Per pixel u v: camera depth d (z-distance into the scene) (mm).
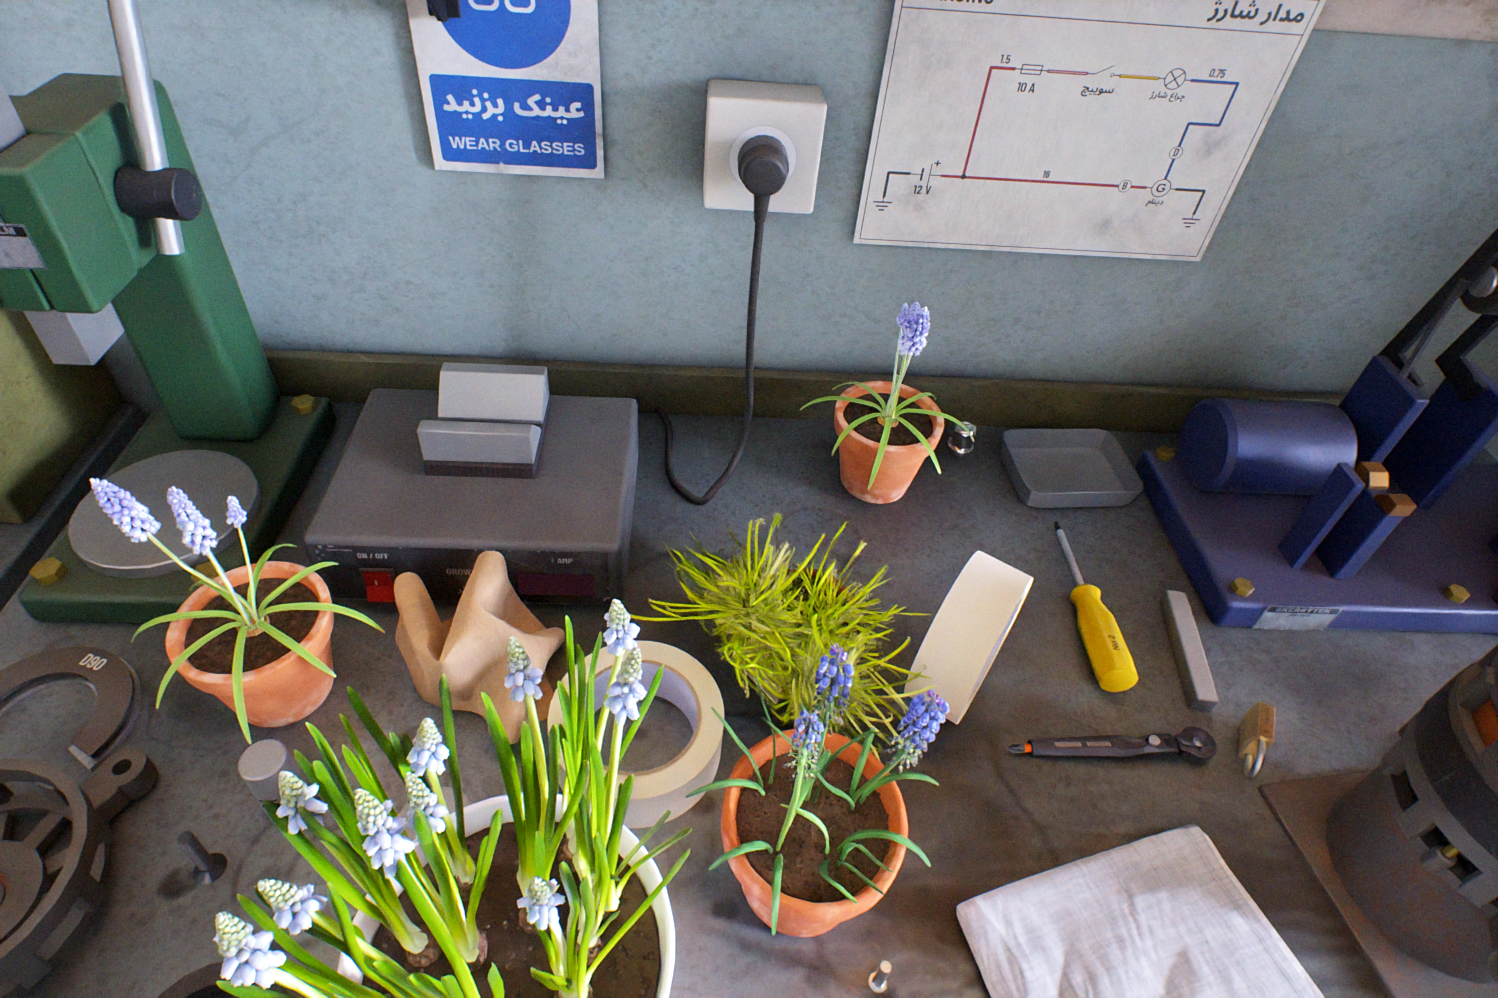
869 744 473
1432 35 621
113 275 513
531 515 612
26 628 601
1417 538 724
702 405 815
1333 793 571
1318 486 712
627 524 645
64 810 496
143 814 513
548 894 277
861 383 742
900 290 754
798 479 767
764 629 534
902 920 499
